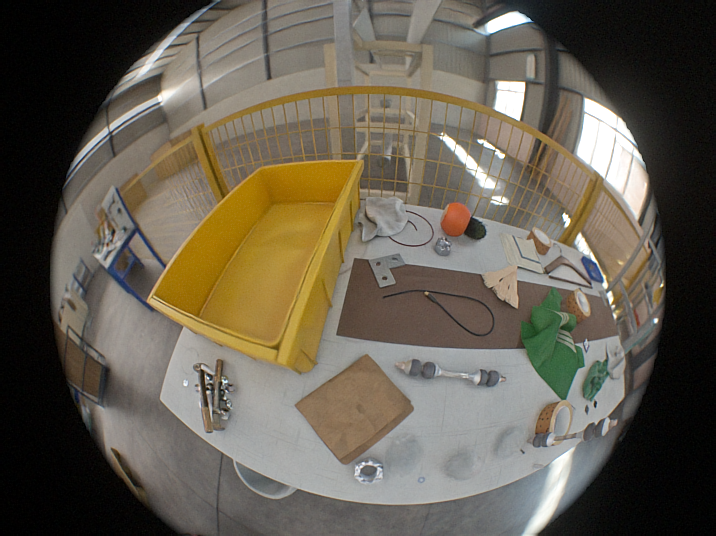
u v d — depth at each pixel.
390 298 0.439
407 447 0.250
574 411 0.178
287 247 0.547
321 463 0.234
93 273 1.895
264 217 0.657
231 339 0.210
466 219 0.483
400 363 0.331
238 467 0.442
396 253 0.526
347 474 0.221
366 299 0.440
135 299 1.359
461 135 5.752
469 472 0.193
